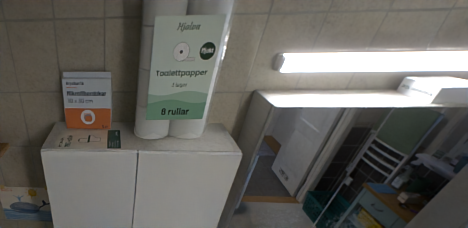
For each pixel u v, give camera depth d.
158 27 0.663
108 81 0.837
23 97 0.961
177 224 0.962
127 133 0.904
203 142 0.834
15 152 1.111
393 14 0.723
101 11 0.780
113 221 0.982
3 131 1.055
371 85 0.835
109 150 0.812
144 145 0.829
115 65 0.867
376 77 0.820
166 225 0.970
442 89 0.704
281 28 0.765
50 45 0.848
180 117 0.806
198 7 0.647
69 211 0.971
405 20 0.729
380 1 0.709
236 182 0.978
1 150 1.014
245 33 0.780
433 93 0.720
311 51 0.794
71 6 0.779
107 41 0.826
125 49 0.835
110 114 0.902
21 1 0.782
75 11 0.785
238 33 0.782
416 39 0.752
